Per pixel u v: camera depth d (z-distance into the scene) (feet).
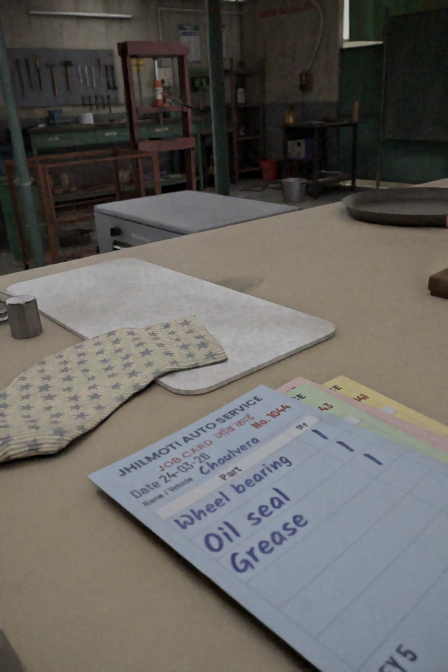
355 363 1.082
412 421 0.874
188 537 0.638
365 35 19.942
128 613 0.578
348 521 0.655
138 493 0.715
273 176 24.202
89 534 0.687
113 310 1.392
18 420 0.893
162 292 1.504
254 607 0.545
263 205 4.856
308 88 22.028
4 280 1.727
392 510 0.667
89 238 15.075
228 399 0.977
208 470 0.757
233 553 0.614
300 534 0.638
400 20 18.098
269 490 0.713
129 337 1.177
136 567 0.635
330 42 20.783
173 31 22.316
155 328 1.215
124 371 1.054
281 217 2.404
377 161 20.207
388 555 0.604
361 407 0.906
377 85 19.948
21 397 0.993
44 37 19.405
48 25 19.378
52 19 19.405
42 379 1.053
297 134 20.211
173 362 1.060
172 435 0.841
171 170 24.031
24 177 10.030
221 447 0.806
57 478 0.794
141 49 14.587
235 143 23.937
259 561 0.602
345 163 22.025
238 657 0.526
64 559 0.651
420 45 17.809
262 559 0.605
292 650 0.530
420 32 17.690
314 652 0.498
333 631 0.519
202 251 1.935
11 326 1.278
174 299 1.446
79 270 1.745
